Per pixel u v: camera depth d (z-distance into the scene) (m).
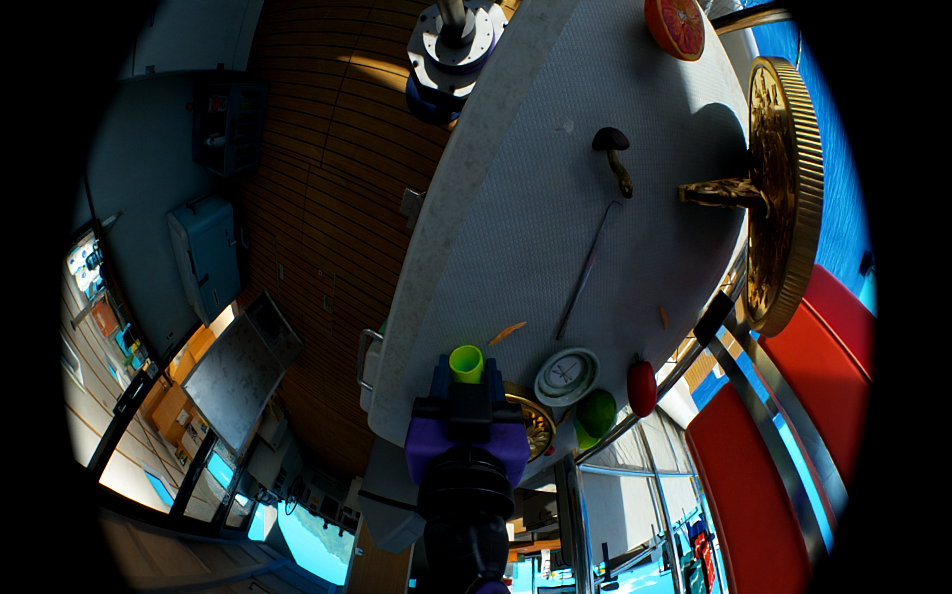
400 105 0.564
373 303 1.013
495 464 0.127
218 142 0.394
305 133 0.579
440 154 0.662
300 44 0.338
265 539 1.815
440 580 0.080
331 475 3.315
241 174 0.615
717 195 0.088
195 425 1.436
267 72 0.358
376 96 0.538
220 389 0.567
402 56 0.458
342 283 0.967
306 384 1.526
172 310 0.438
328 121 0.569
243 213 0.744
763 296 0.059
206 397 0.470
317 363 1.333
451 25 0.294
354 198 0.751
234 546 0.840
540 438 0.314
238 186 0.649
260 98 0.400
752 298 0.086
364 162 0.675
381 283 0.952
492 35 0.352
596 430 0.253
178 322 0.508
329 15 0.297
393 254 0.876
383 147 0.647
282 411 1.907
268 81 0.388
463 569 0.077
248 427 0.671
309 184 0.706
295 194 0.724
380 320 1.062
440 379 0.214
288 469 2.238
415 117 0.590
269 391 0.876
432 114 0.581
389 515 0.826
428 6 0.345
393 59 0.462
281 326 1.142
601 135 0.117
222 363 0.615
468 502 0.106
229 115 0.288
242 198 0.693
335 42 0.380
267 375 0.893
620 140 0.108
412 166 0.687
